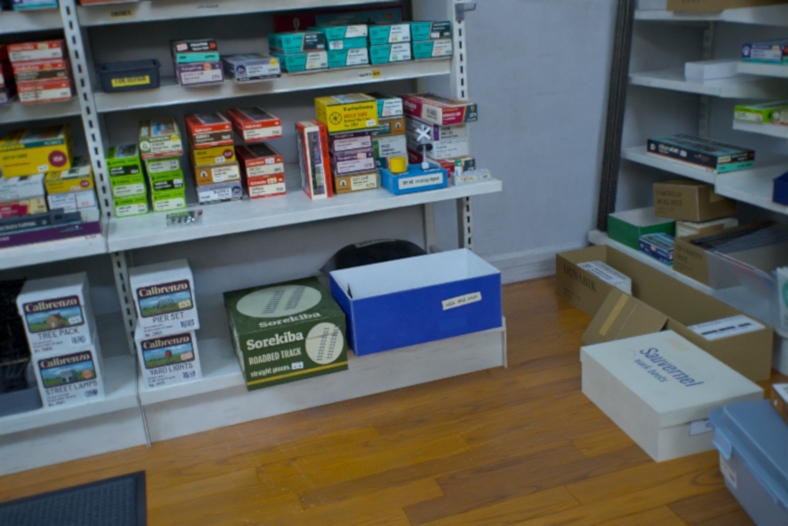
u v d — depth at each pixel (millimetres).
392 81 2028
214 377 1574
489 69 2100
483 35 2067
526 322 2023
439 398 1680
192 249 1997
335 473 1443
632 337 1654
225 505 1376
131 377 1601
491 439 1512
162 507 1384
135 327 1695
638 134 2302
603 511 1282
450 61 1772
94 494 1430
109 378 1605
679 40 2252
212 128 1560
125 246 1444
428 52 1725
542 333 1952
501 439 1509
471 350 1765
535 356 1834
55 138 1555
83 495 1427
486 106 2129
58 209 1460
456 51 1734
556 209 2291
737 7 1765
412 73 1756
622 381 1477
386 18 1912
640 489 1330
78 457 1556
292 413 1666
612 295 1870
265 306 1588
